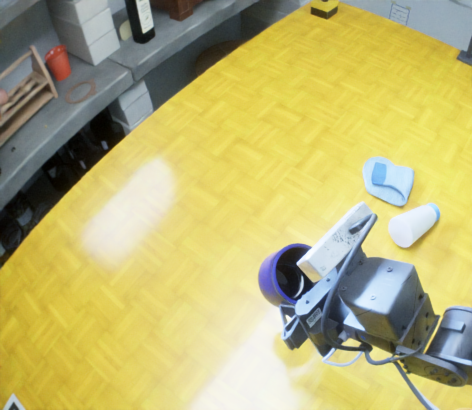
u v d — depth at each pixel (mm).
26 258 719
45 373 587
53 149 906
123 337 655
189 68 1822
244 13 1884
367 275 394
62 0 872
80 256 737
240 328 688
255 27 1924
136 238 772
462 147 960
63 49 980
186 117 967
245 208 827
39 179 1283
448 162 929
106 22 984
